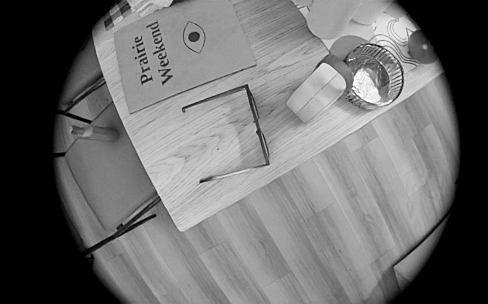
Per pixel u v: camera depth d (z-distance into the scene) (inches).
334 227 41.95
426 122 42.87
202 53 13.50
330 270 41.56
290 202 42.18
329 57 8.71
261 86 13.64
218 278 41.51
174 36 13.56
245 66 13.46
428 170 42.41
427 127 42.82
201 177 13.40
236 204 42.17
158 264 41.60
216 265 41.63
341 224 41.98
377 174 42.40
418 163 42.48
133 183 24.35
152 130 13.53
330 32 12.73
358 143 42.67
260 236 41.90
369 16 12.66
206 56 13.49
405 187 42.27
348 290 41.32
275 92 13.62
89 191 24.29
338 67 8.47
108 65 13.73
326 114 13.56
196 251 41.76
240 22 13.84
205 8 13.65
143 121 13.55
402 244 41.72
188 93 13.63
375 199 42.18
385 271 41.47
